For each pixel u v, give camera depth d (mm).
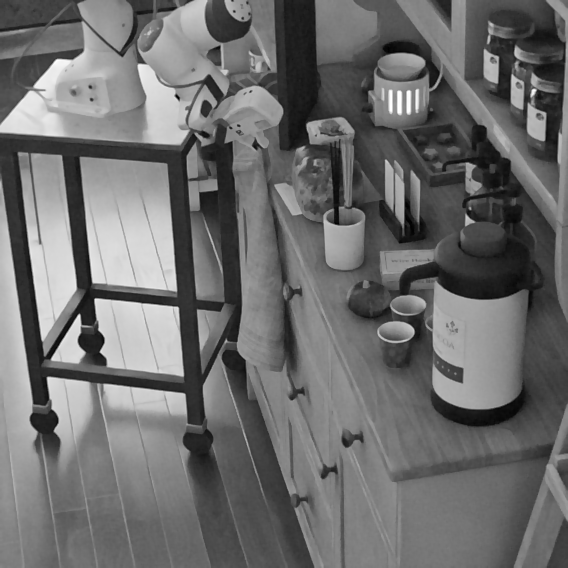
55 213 4778
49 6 5961
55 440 3827
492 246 2282
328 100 3385
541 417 2417
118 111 3466
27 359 3730
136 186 4905
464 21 2503
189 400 3678
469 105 3304
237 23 2874
